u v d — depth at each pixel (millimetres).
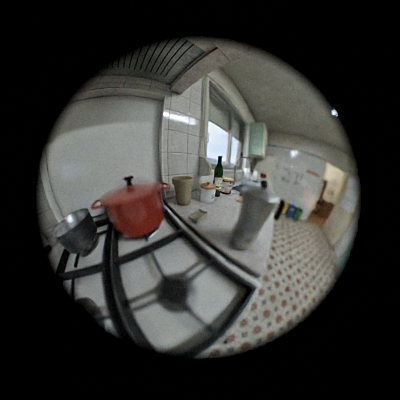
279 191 1921
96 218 207
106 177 213
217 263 160
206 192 463
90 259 82
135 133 233
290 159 1389
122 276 100
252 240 182
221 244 230
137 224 179
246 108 829
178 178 459
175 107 323
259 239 232
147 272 136
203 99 392
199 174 661
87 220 115
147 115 224
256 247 204
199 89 321
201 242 251
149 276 128
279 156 1632
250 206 161
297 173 1330
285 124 873
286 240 956
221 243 234
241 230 198
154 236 254
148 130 265
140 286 97
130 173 287
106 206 126
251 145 1254
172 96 268
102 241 163
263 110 830
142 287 97
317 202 1442
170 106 302
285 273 458
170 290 96
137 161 291
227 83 387
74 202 109
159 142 314
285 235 1072
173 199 515
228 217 363
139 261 158
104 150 170
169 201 487
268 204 132
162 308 65
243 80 330
